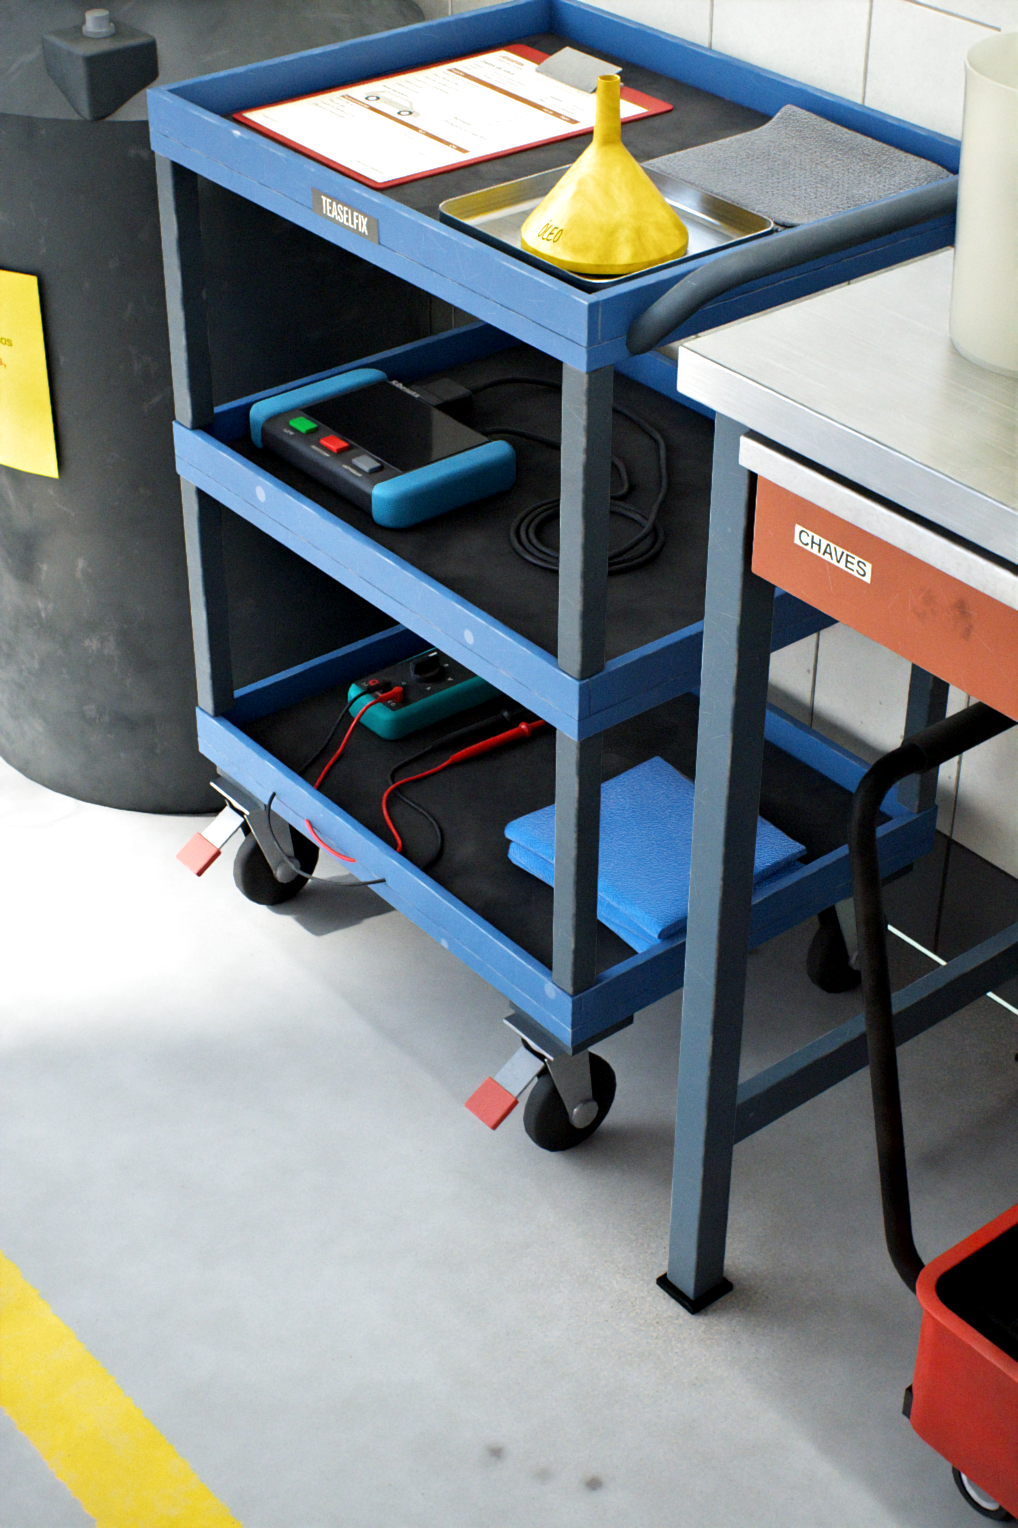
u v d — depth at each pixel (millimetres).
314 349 2440
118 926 2536
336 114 2134
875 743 2454
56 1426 1986
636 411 2373
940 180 1922
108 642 2574
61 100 2257
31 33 2290
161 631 2559
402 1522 1908
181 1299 2104
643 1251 2154
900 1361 2048
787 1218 2188
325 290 2415
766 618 1727
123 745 2646
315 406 2298
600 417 1782
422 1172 2236
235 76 2135
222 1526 1904
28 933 2526
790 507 1621
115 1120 2291
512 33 2314
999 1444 1772
